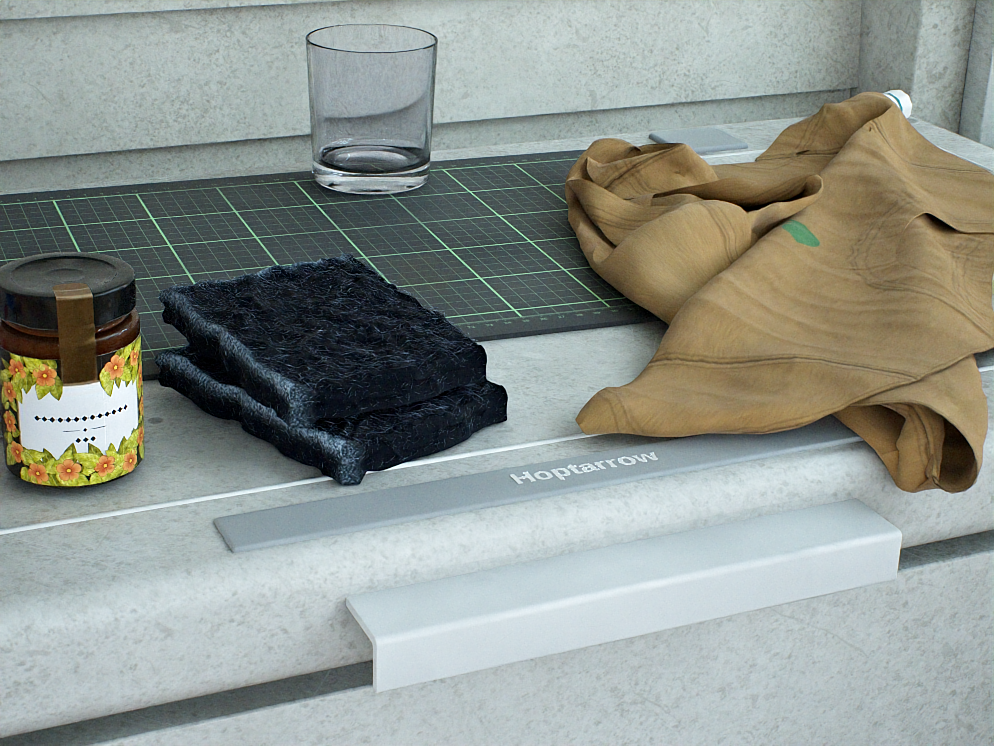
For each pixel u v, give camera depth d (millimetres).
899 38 1470
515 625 682
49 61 1245
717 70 1470
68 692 651
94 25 1251
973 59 1470
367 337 784
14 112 1244
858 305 915
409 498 719
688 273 935
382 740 725
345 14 1325
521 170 1152
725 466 760
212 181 1109
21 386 699
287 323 797
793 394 794
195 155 1318
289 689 708
